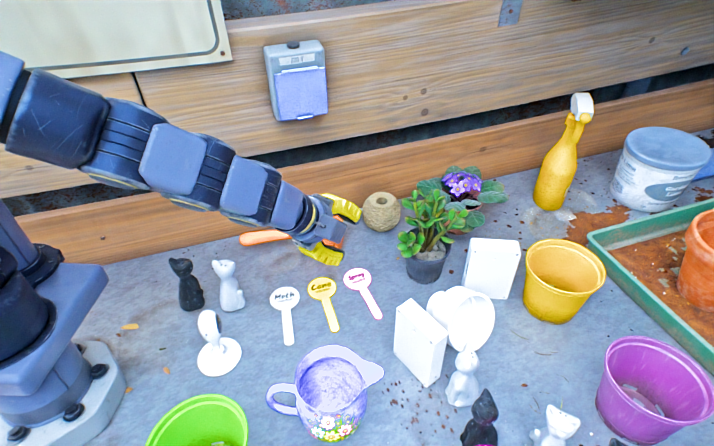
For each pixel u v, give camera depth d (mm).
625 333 852
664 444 723
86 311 695
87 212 882
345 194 1047
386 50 891
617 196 1097
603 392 718
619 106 1144
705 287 849
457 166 1032
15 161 818
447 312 772
